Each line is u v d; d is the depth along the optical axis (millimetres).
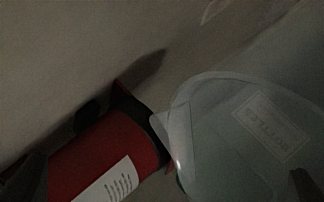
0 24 974
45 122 1338
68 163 1341
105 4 1163
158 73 1610
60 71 1223
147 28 1369
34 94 1214
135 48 1398
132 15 1273
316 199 147
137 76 1523
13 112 1205
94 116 1433
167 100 1817
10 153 1324
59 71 1220
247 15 1789
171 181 2130
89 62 1285
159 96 1742
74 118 1432
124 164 1363
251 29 1909
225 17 1671
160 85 1685
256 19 1874
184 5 1423
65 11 1081
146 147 1384
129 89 1546
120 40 1315
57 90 1272
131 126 1383
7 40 1019
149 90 1652
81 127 1429
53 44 1131
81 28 1162
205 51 1750
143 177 1404
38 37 1079
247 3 1717
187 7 1443
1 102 1146
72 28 1139
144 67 1515
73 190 1322
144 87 1610
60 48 1159
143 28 1354
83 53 1238
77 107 1401
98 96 1441
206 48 1738
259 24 1922
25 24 1023
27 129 1300
